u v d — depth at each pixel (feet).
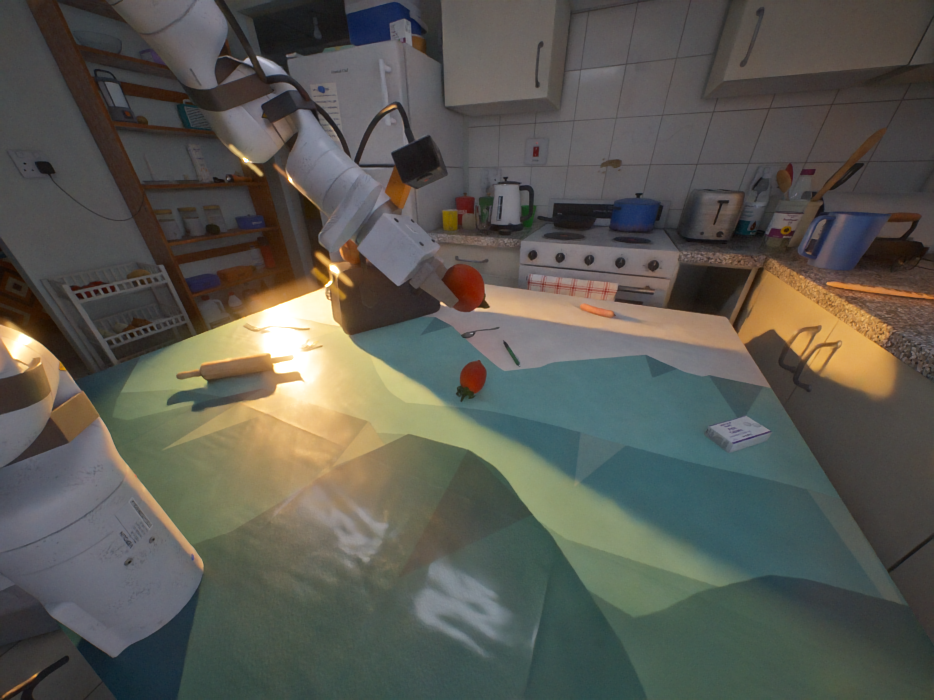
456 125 5.600
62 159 5.466
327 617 1.103
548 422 1.960
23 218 5.219
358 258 2.814
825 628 1.068
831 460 2.264
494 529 1.372
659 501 1.485
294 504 1.482
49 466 0.834
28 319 8.029
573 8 4.595
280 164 8.196
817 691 0.939
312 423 1.964
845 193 4.002
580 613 1.109
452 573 1.222
